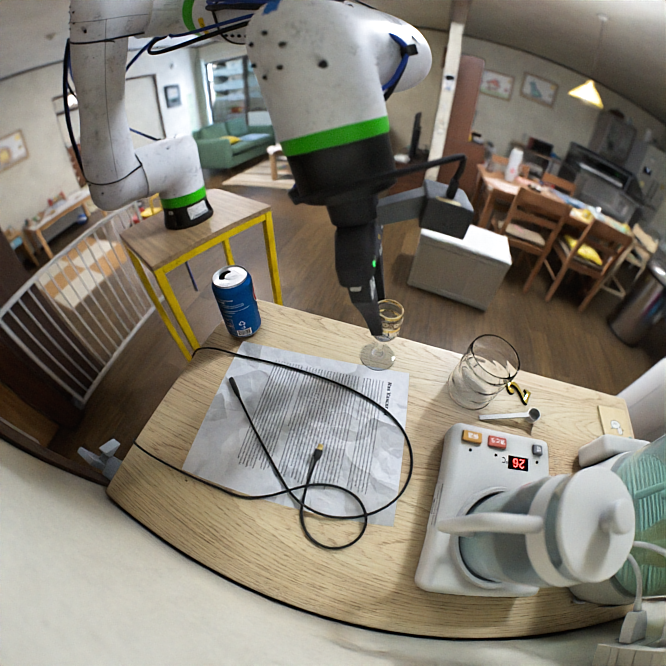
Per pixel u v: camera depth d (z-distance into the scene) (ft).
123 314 5.276
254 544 0.820
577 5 1.913
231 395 1.272
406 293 6.027
